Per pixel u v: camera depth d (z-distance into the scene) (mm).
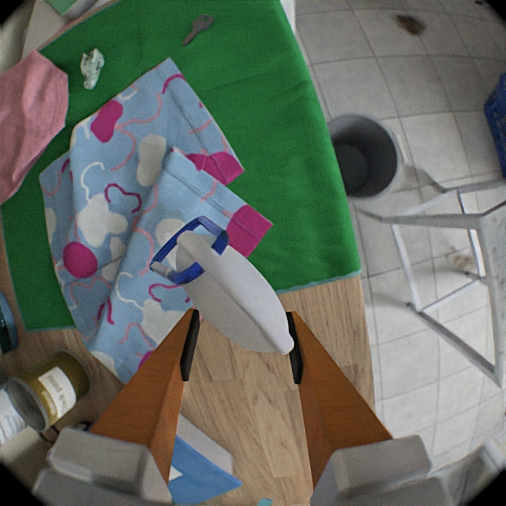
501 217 421
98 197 299
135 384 69
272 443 315
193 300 100
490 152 1055
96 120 305
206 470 269
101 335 304
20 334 352
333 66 1120
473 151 1069
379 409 1209
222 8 281
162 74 293
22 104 302
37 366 276
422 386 1177
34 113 306
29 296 341
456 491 1185
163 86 294
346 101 1129
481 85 1024
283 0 431
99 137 306
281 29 275
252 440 317
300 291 297
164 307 312
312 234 291
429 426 1184
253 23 279
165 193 289
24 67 314
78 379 312
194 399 321
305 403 80
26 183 328
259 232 294
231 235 297
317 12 1100
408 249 1147
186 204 291
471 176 1082
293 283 296
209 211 295
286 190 290
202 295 91
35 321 343
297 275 295
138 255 297
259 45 281
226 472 271
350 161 1145
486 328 1118
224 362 312
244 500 330
